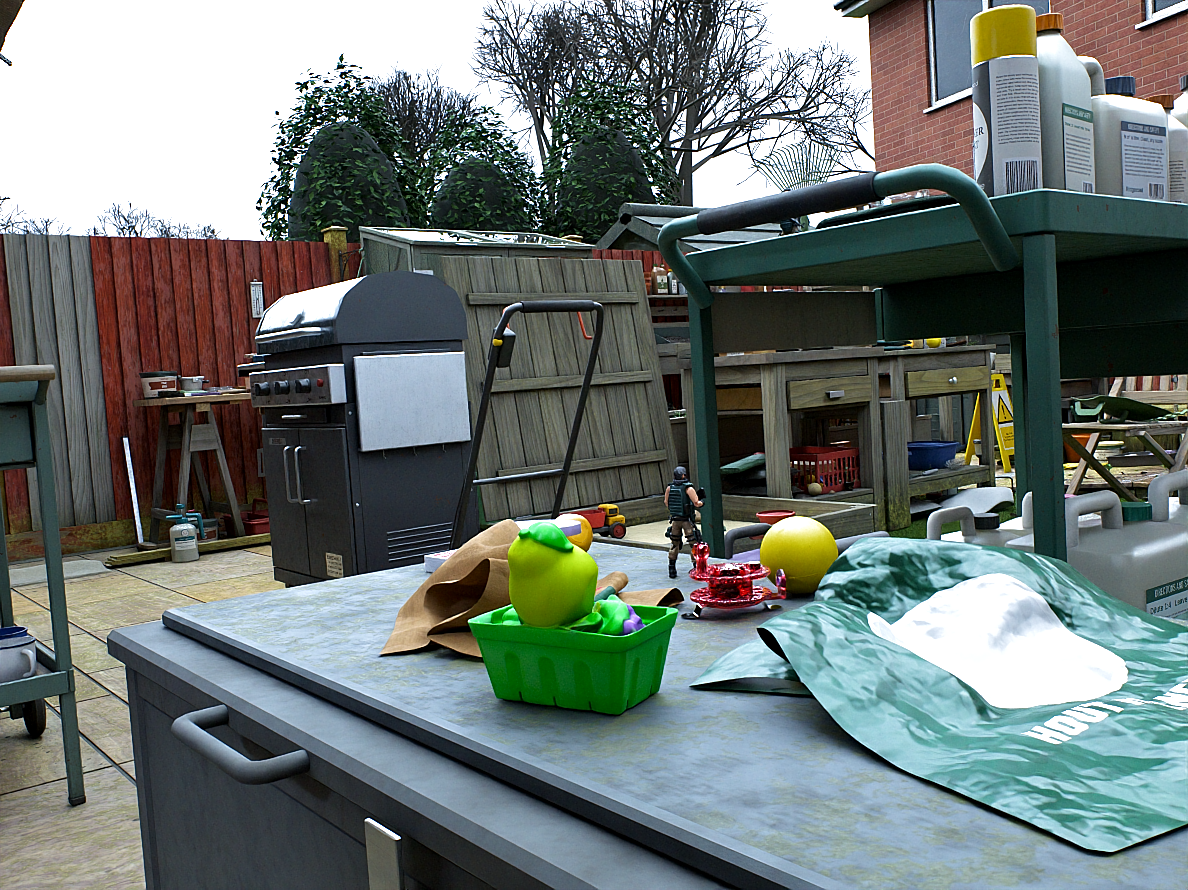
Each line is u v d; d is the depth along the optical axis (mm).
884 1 11959
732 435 4884
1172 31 8637
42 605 4217
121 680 2992
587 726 607
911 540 757
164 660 899
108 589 4484
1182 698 576
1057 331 1094
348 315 3362
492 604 770
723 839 451
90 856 1836
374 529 3427
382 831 565
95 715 2669
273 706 741
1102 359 1875
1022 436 1990
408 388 3461
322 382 3358
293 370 3530
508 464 4066
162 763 973
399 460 3480
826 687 573
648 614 673
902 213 1224
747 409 4421
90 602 4220
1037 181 1136
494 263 4179
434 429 3522
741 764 534
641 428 4498
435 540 3566
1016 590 700
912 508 4894
